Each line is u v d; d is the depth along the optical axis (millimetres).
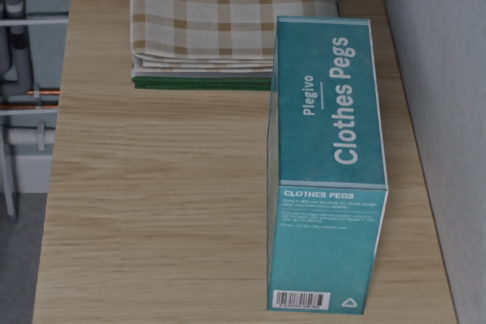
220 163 733
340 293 632
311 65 640
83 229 687
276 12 817
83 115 763
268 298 637
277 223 590
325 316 645
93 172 723
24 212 2660
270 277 623
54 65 2437
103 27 835
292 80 630
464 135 634
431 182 717
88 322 635
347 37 661
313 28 667
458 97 648
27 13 2331
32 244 2588
